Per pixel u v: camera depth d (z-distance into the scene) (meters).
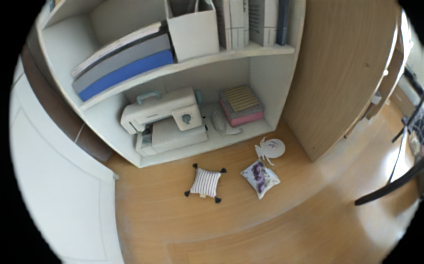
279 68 0.409
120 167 0.523
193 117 0.484
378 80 0.140
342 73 0.250
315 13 0.237
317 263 0.184
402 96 0.463
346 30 0.173
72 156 0.232
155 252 0.279
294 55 0.315
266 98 0.573
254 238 0.321
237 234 0.338
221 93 0.701
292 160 0.498
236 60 0.585
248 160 0.523
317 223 0.306
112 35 0.313
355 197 0.314
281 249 0.275
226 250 0.300
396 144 0.364
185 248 0.305
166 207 0.410
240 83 0.696
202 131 0.526
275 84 0.467
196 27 0.223
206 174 0.469
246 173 0.453
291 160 0.499
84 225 0.151
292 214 0.356
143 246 0.288
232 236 0.335
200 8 0.316
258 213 0.381
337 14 0.169
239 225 0.360
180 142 0.529
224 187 0.458
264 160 0.515
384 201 0.205
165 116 0.452
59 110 0.254
